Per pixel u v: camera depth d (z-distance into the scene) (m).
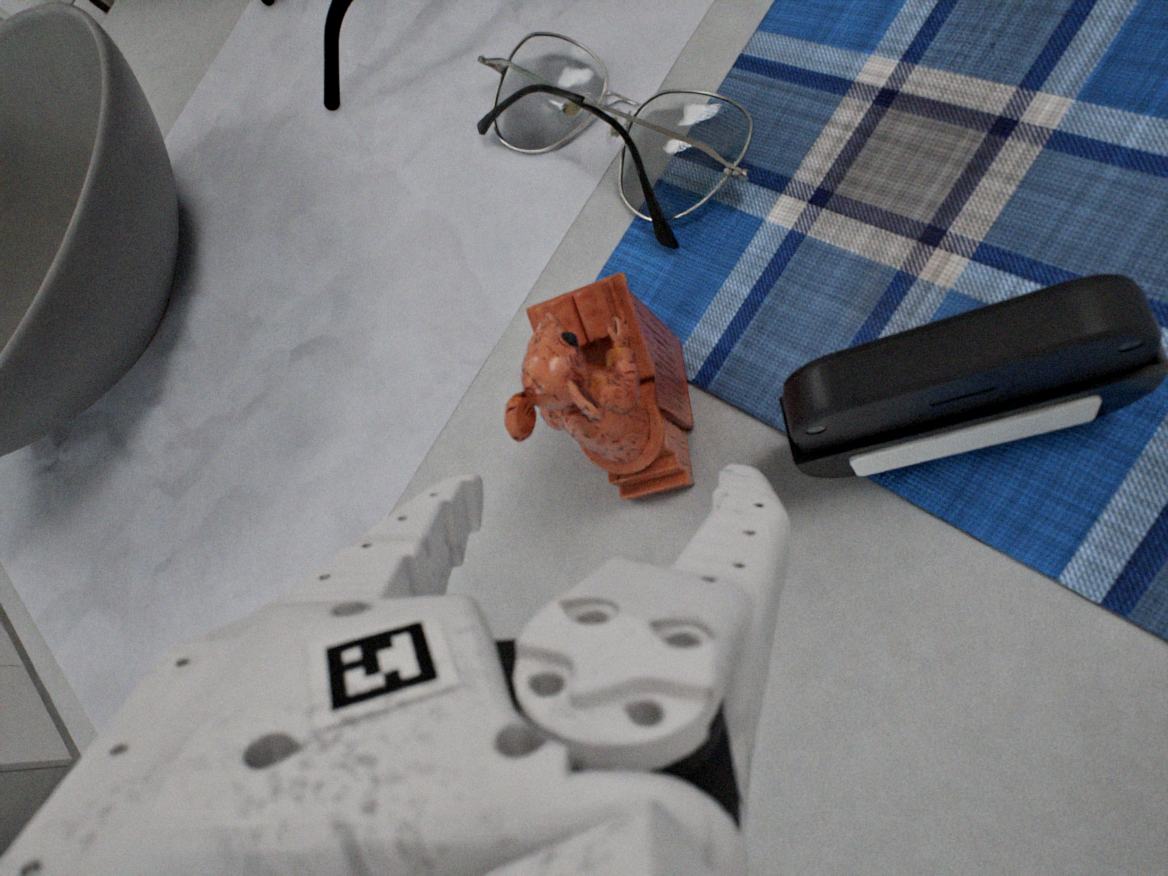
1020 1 0.222
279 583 0.297
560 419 0.196
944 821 0.178
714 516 0.122
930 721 0.185
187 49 0.451
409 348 0.300
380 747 0.062
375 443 0.294
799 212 0.237
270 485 0.315
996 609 0.185
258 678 0.071
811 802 0.192
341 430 0.304
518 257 0.287
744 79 0.260
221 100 0.416
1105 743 0.169
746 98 0.257
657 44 0.284
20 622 0.370
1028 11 0.221
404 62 0.351
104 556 0.353
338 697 0.067
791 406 0.176
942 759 0.182
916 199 0.221
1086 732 0.171
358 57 0.369
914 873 0.178
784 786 0.196
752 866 0.194
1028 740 0.175
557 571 0.243
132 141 0.309
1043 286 0.199
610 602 0.079
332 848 0.056
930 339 0.159
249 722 0.066
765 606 0.101
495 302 0.286
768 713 0.203
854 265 0.224
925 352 0.159
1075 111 0.207
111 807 0.068
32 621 0.365
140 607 0.331
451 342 0.290
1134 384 0.165
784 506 0.216
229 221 0.381
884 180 0.227
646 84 0.281
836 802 0.190
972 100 0.221
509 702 0.067
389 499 0.283
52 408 0.319
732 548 0.112
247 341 0.348
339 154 0.355
